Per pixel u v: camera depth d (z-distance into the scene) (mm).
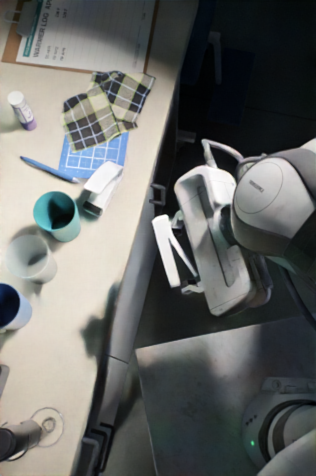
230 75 1821
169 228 630
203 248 602
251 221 385
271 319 1715
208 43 1945
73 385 797
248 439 786
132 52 998
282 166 379
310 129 1951
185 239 1814
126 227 883
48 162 927
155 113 957
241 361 849
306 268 339
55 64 991
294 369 843
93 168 918
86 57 995
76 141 935
